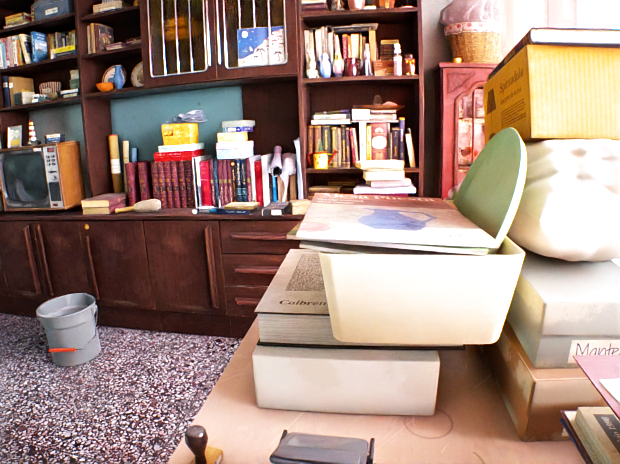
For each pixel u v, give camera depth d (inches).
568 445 17.72
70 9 86.29
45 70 97.91
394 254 17.47
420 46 75.10
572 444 17.74
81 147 104.60
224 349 86.30
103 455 54.92
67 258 92.68
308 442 16.15
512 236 23.04
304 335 22.47
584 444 14.07
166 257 87.60
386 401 21.27
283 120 93.24
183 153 88.38
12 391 69.06
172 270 88.12
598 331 17.10
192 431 17.06
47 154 88.37
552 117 20.89
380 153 84.33
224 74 82.09
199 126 97.58
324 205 23.33
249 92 92.94
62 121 103.77
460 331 17.52
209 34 80.52
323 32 81.59
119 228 87.99
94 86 93.27
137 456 55.17
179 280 88.42
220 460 18.34
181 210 89.21
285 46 78.45
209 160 88.76
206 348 86.79
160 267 88.48
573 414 15.81
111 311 95.65
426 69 85.94
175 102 97.11
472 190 26.04
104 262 90.91
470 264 16.34
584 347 17.53
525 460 17.22
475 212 23.88
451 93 77.76
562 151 19.81
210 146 98.33
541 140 21.96
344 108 90.32
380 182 77.78
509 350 21.03
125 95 94.23
